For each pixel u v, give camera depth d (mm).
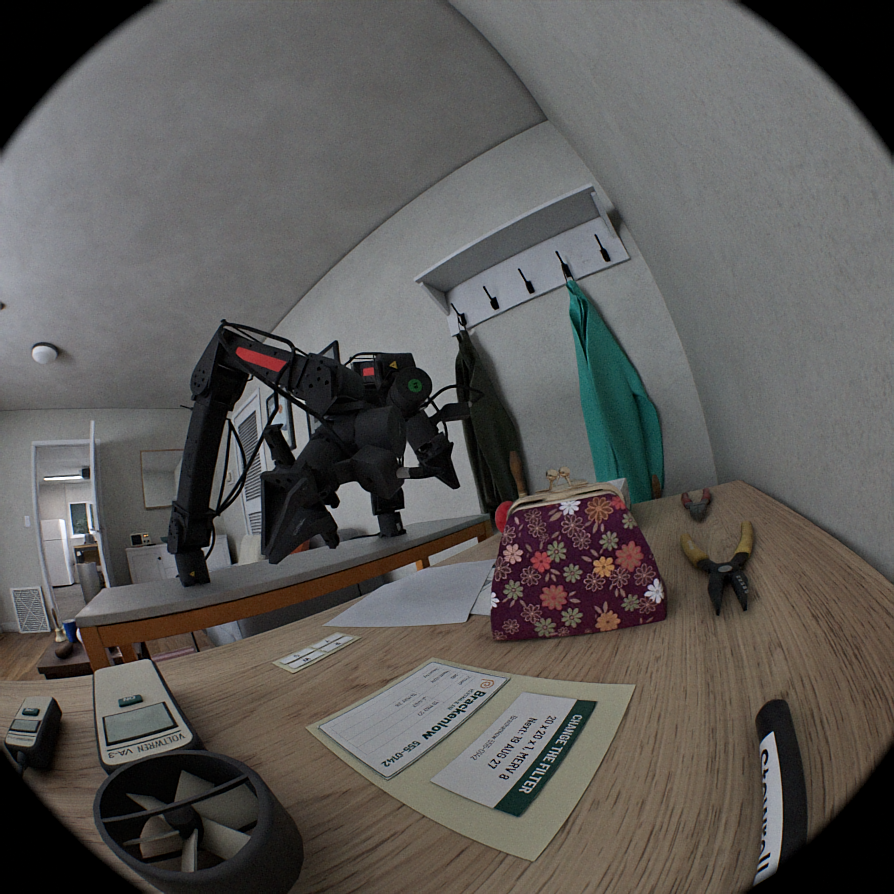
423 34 522
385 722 128
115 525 2407
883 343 52
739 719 59
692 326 615
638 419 938
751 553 187
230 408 491
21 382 1183
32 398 1474
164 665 175
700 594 170
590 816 50
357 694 160
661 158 264
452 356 1414
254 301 2040
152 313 1640
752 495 333
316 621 304
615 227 952
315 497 326
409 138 1095
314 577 511
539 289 1143
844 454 121
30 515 1454
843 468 124
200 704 131
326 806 68
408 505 1594
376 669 191
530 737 101
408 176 1347
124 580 2323
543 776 76
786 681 59
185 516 450
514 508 221
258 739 108
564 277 1080
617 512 185
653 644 141
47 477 3432
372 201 1476
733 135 95
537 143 1076
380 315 1682
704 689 87
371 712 138
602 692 118
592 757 79
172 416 3260
